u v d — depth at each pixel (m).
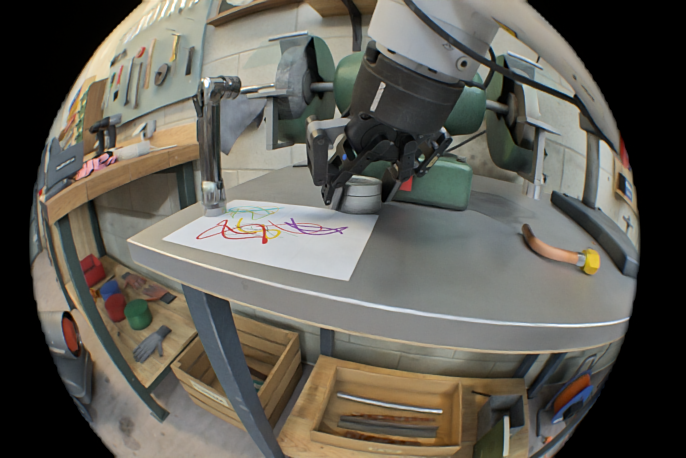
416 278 0.170
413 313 0.140
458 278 0.169
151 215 1.045
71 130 0.869
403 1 0.086
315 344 1.017
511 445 0.452
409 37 0.107
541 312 0.127
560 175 0.504
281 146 0.333
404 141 0.201
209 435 0.681
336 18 0.524
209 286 0.183
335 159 0.234
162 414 0.685
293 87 0.317
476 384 0.745
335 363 0.886
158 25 0.591
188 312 1.040
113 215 1.205
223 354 0.298
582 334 0.106
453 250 0.208
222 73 0.678
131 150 0.645
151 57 0.642
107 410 0.545
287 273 0.172
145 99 0.767
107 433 0.401
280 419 0.813
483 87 0.174
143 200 1.030
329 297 0.152
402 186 0.302
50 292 1.036
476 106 0.263
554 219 0.316
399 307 0.143
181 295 1.144
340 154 0.226
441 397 0.712
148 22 0.581
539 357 0.737
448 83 0.134
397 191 0.287
